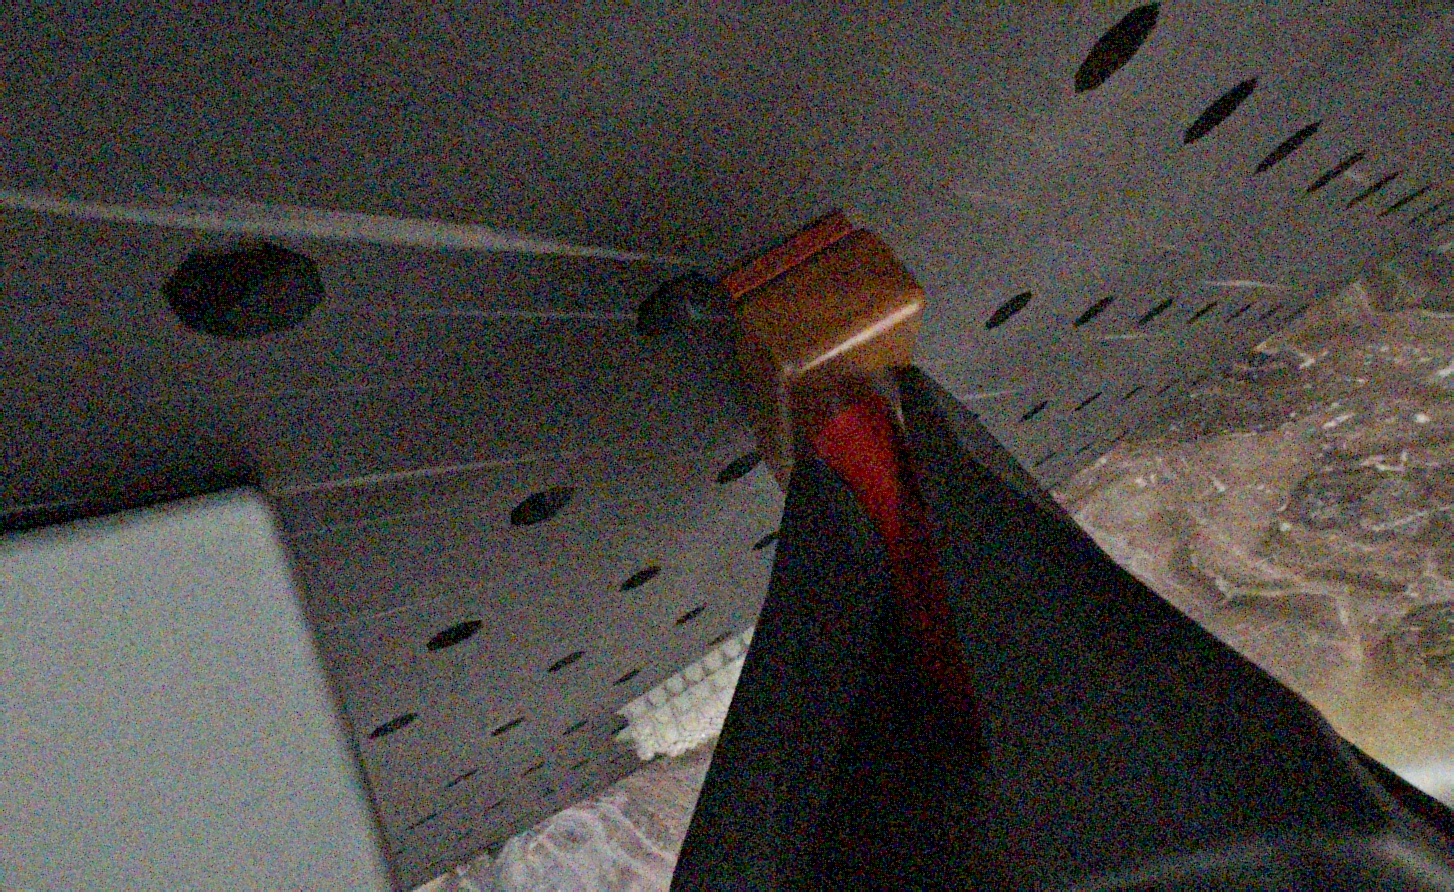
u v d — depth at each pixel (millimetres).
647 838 618
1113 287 209
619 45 71
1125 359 291
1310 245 286
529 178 78
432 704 205
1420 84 195
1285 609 440
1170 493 471
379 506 113
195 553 83
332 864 72
